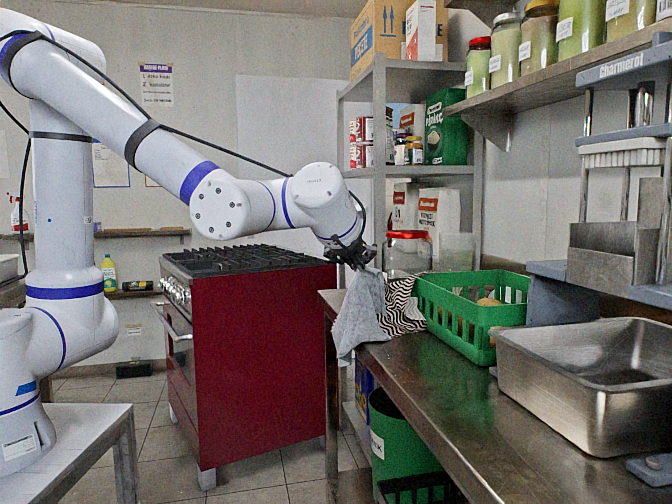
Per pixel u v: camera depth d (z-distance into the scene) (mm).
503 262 1598
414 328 1104
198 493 1927
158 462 2154
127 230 3022
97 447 1001
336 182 821
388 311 1163
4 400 871
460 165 1738
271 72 3209
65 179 995
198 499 1890
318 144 3185
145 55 3022
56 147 979
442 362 918
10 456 870
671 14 823
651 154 616
